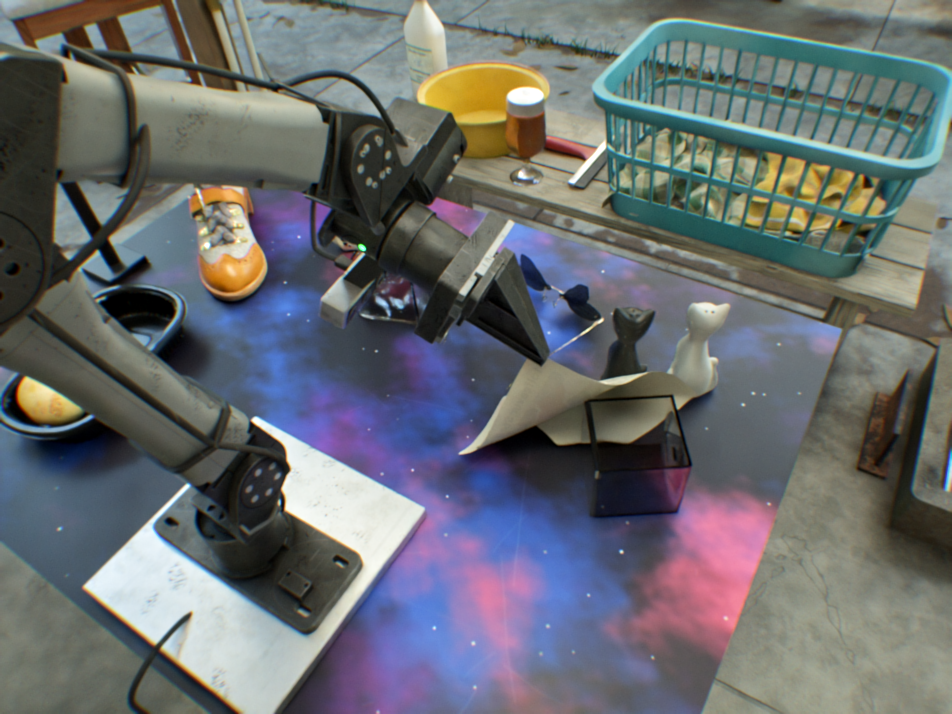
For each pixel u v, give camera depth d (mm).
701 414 686
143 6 2179
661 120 1151
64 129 299
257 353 776
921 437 1368
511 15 3245
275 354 774
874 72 1265
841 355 1693
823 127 2428
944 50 2797
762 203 1240
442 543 605
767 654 1220
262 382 746
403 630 554
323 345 780
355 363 758
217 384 747
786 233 1231
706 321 635
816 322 765
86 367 358
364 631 555
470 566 589
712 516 609
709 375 682
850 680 1182
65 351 343
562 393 607
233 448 458
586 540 600
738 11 3154
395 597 573
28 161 280
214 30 2166
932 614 1250
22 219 287
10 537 629
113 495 656
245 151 390
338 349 774
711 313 637
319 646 533
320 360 764
